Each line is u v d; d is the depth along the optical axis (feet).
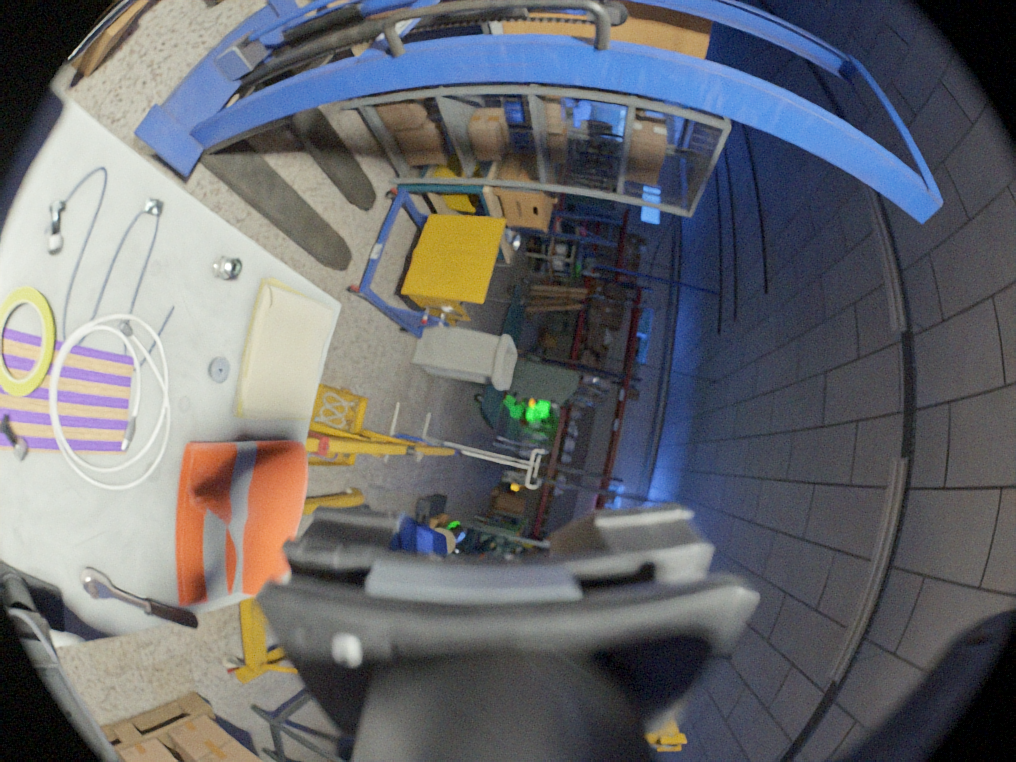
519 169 6.693
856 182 7.297
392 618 0.178
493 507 28.375
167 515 1.131
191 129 1.855
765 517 12.403
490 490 25.765
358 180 5.303
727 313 21.714
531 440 34.303
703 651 0.202
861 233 7.588
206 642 3.204
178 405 1.213
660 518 0.300
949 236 3.330
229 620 3.853
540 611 0.191
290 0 1.826
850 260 8.470
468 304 13.552
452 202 7.988
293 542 0.233
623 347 37.965
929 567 3.223
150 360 0.995
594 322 34.638
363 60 1.485
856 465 7.456
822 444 9.617
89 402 0.677
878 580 3.946
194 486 1.208
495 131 5.429
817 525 8.698
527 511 36.483
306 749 5.119
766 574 10.812
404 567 0.226
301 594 0.183
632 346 34.020
